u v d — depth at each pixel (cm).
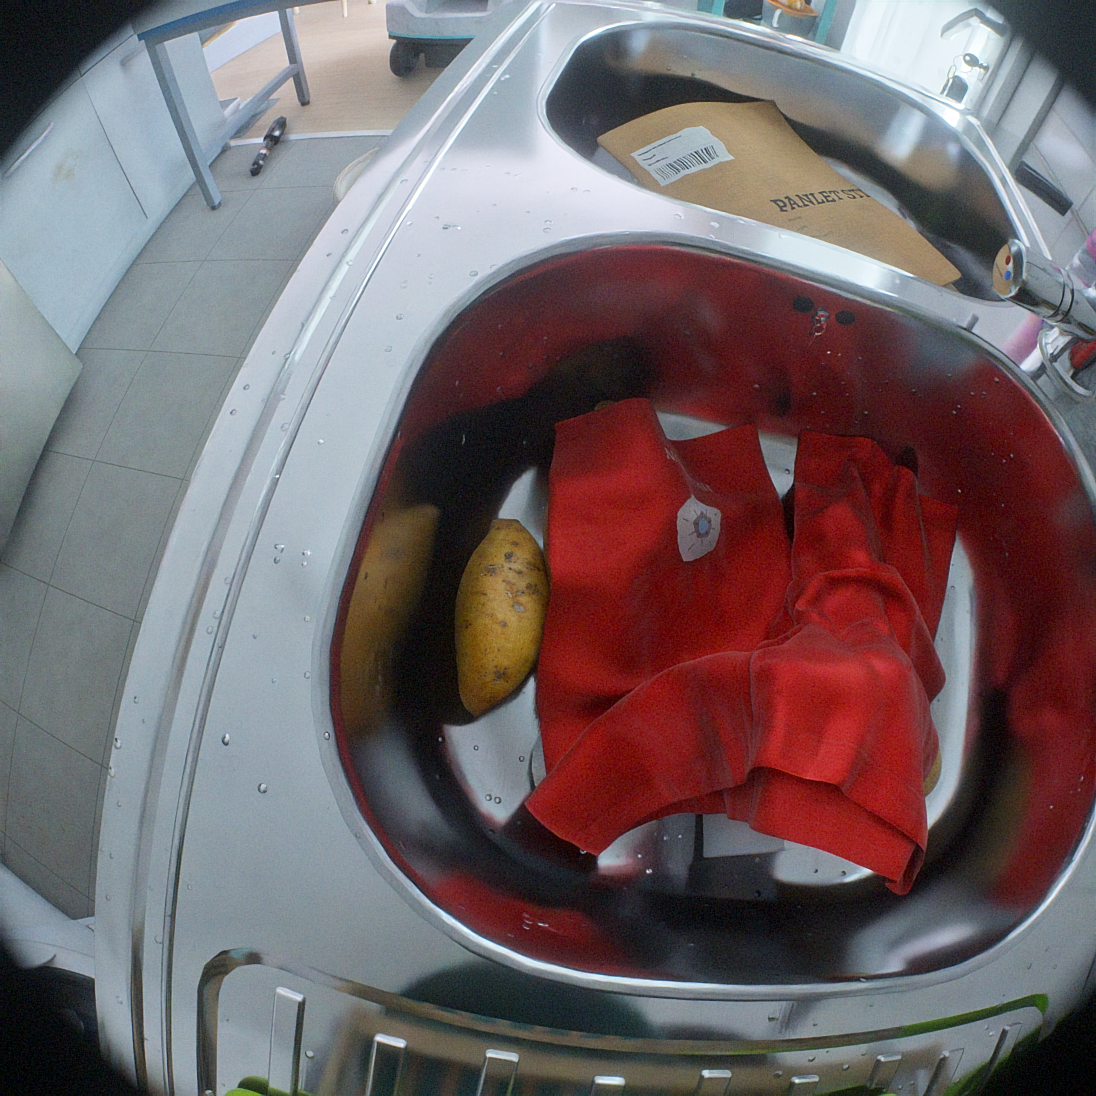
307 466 24.8
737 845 27.3
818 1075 17.2
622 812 32.6
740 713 26.5
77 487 118.4
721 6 108.1
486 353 32.3
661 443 36.9
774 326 34.4
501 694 33.7
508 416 39.0
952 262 47.1
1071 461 28.5
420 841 24.1
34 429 109.6
